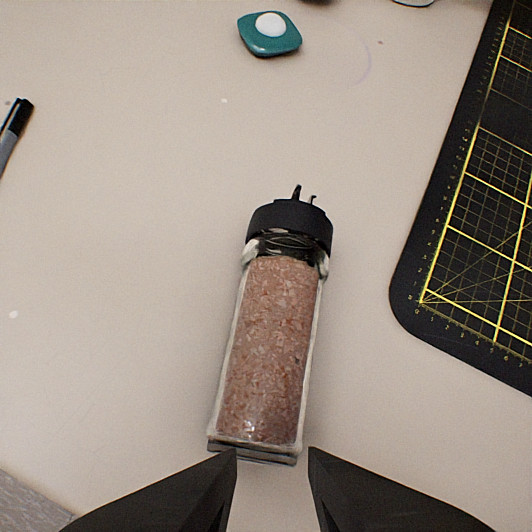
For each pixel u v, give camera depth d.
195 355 0.237
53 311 0.235
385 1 0.392
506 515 0.224
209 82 0.318
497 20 0.404
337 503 0.097
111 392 0.222
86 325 0.234
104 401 0.220
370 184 0.300
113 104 0.297
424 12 0.395
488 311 0.270
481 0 0.420
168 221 0.267
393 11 0.387
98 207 0.264
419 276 0.273
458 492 0.226
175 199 0.274
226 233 0.269
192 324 0.243
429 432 0.237
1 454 0.202
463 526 0.072
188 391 0.228
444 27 0.390
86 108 0.293
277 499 0.213
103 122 0.290
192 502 0.088
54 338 0.229
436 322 0.262
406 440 0.234
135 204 0.268
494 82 0.363
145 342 0.236
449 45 0.379
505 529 0.221
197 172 0.284
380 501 0.086
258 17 0.334
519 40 0.396
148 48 0.324
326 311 0.258
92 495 0.202
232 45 0.337
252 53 0.337
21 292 0.236
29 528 0.921
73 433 0.212
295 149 0.303
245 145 0.298
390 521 0.077
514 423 0.246
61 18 0.325
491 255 0.288
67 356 0.226
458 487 0.227
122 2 0.342
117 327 0.237
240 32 0.330
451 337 0.259
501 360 0.258
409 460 0.230
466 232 0.292
